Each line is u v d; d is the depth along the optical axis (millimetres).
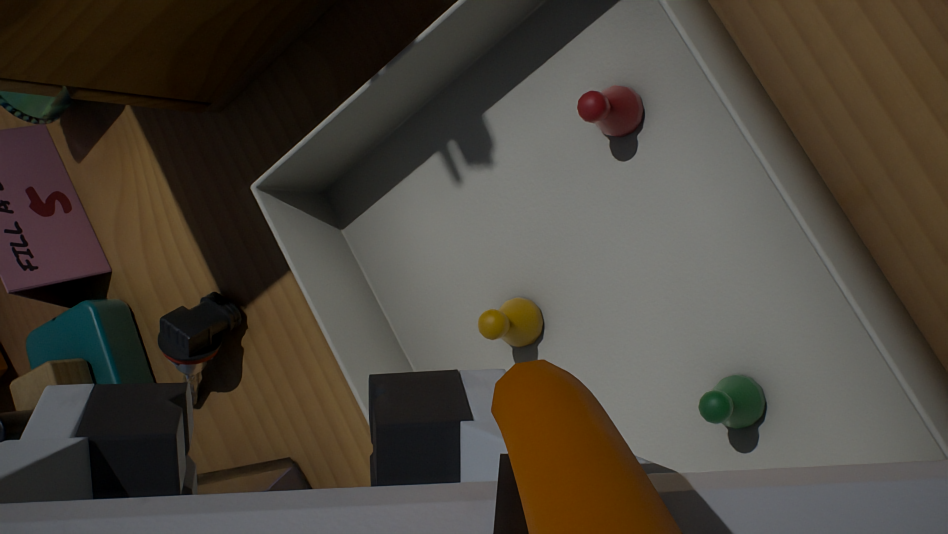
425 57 613
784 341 560
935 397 500
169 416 137
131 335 756
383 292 669
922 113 532
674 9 535
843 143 549
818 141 554
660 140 589
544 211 620
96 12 597
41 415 137
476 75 638
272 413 712
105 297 778
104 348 740
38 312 809
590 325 608
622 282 599
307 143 633
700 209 579
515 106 627
